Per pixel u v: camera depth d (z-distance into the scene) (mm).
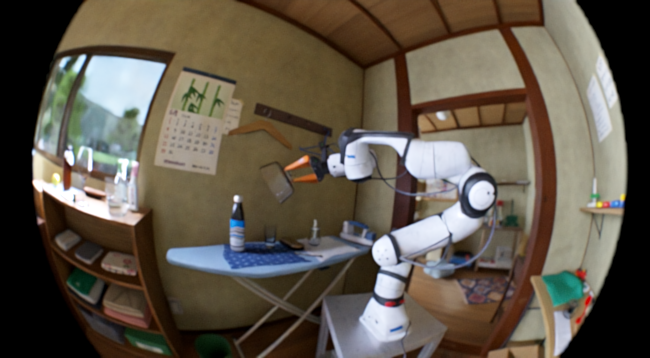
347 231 1210
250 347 612
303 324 977
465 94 853
